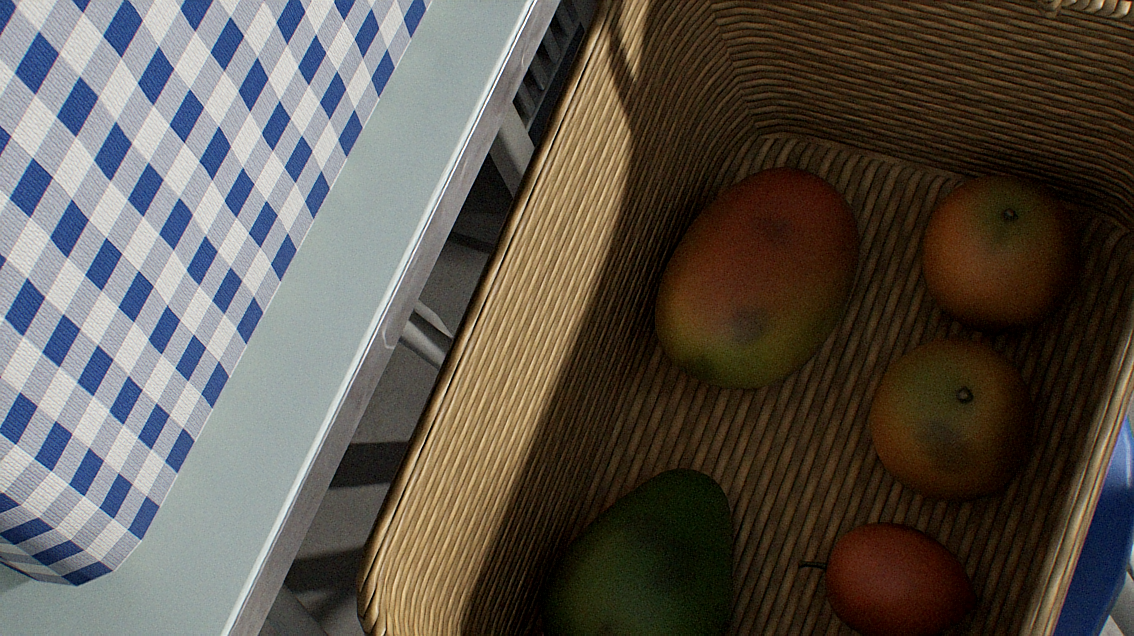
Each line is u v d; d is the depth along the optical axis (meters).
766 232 1.179
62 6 0.748
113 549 0.907
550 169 1.108
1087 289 1.207
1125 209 1.196
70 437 0.840
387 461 1.760
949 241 1.162
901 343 1.217
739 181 1.217
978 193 1.166
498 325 1.098
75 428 0.841
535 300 1.125
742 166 1.272
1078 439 1.179
